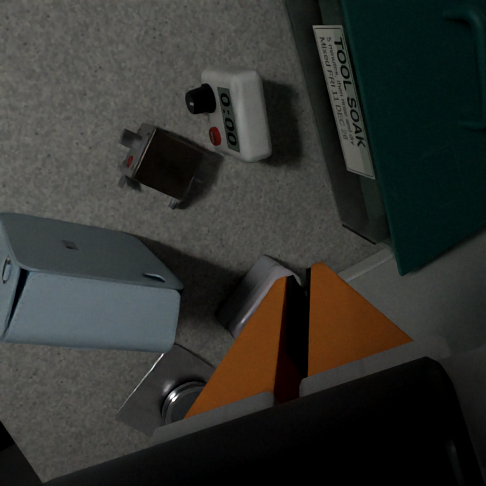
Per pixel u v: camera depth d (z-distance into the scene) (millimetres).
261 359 138
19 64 423
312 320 142
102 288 362
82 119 456
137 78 465
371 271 598
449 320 501
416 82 460
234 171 531
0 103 426
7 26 413
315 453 68
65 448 540
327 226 599
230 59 496
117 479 82
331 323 136
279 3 500
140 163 457
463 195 523
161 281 403
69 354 512
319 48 474
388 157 470
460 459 61
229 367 142
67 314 357
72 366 517
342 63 456
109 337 375
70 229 453
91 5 433
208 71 472
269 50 510
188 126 497
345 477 64
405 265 517
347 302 141
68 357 513
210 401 134
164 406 562
